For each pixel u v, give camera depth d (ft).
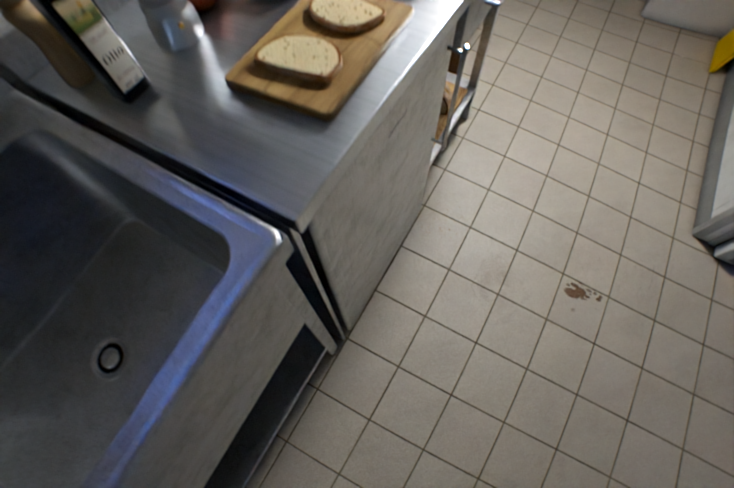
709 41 6.164
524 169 5.109
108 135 1.950
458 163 5.158
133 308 2.349
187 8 1.859
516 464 3.701
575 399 3.938
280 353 2.194
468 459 3.741
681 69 5.912
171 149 1.684
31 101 1.851
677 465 3.628
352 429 3.893
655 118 5.488
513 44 6.158
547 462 3.694
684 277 4.444
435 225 4.795
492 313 4.343
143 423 1.224
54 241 2.179
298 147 1.660
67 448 2.015
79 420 2.075
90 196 2.272
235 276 1.433
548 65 5.948
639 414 3.837
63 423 2.069
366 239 2.876
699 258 4.541
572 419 3.851
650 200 4.896
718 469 3.614
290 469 3.739
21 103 1.853
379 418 3.932
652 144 5.281
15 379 2.176
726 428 3.756
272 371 2.210
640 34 6.281
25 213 1.959
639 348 4.119
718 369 3.994
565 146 5.265
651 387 3.943
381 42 1.837
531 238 4.700
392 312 4.378
